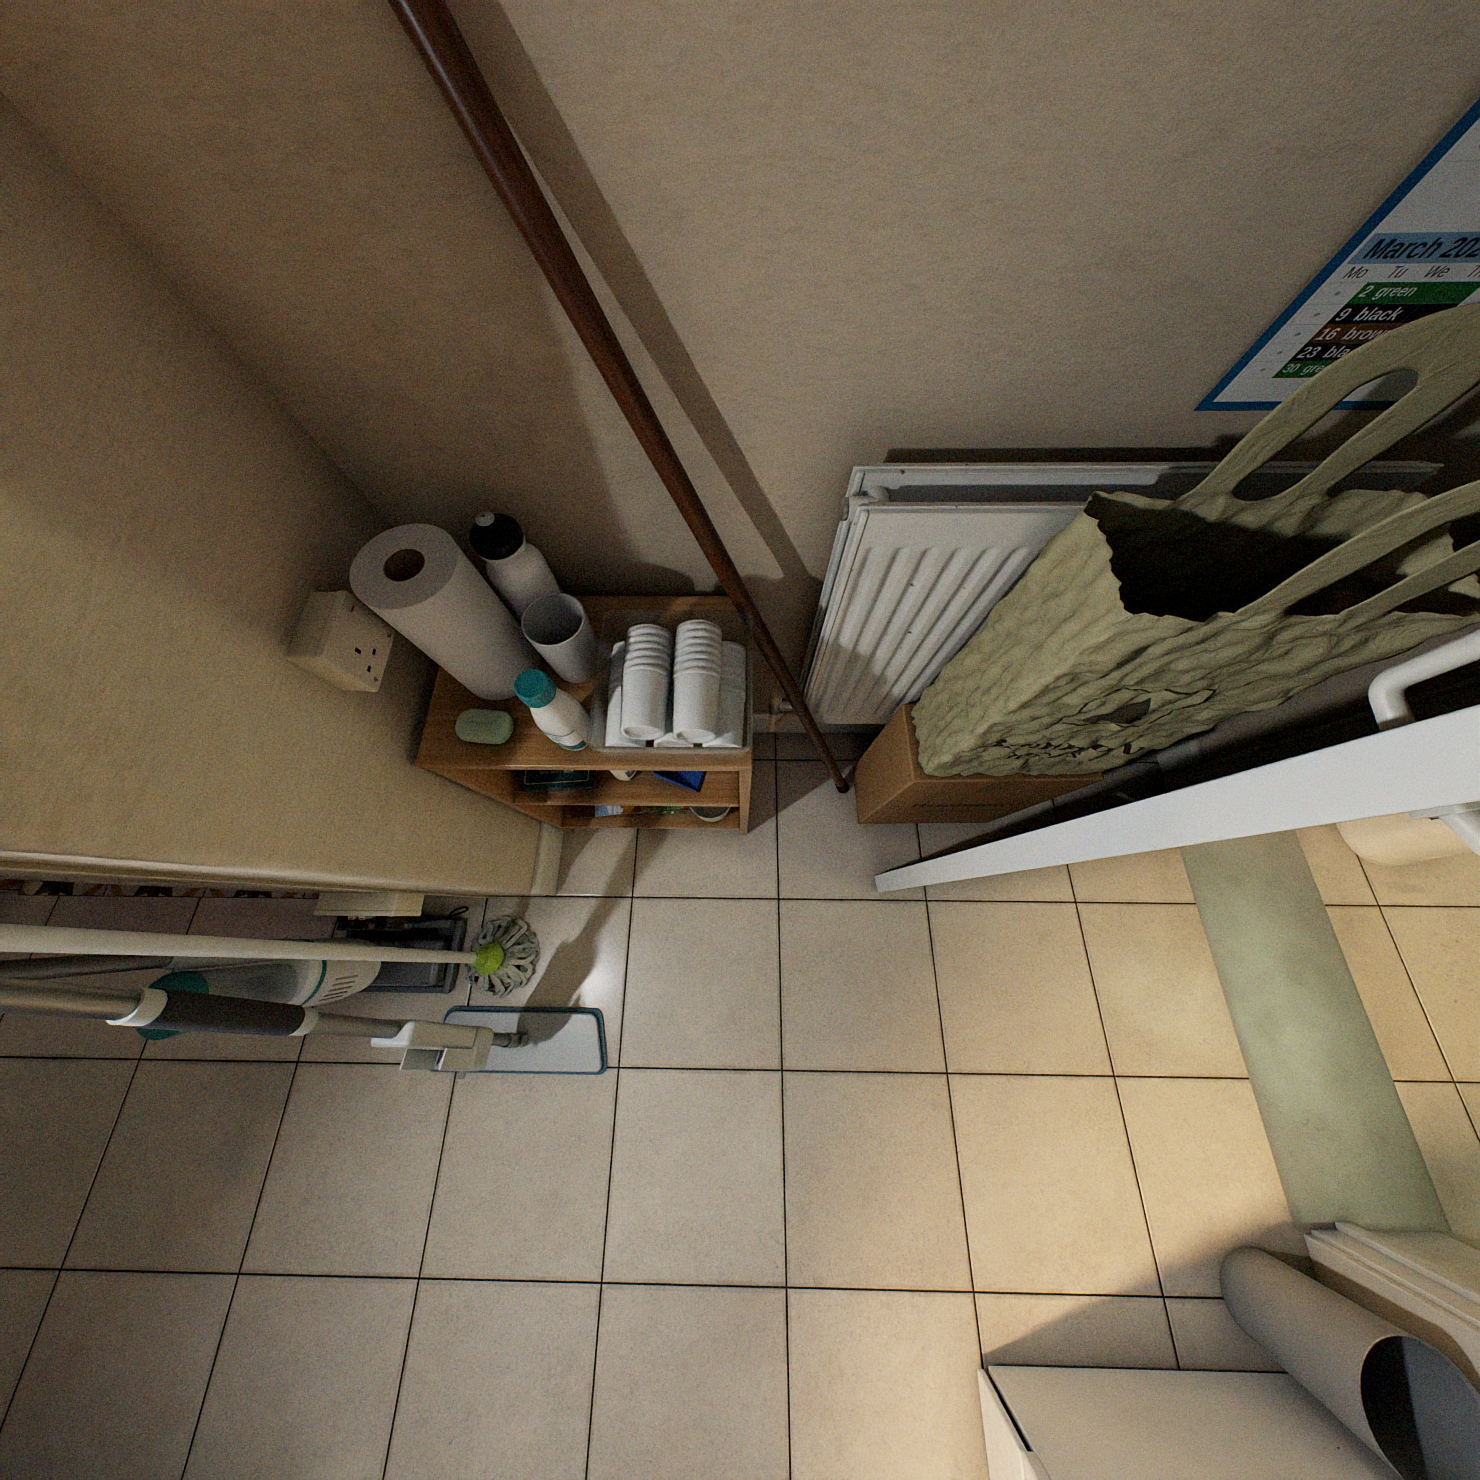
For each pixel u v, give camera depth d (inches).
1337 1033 43.13
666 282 16.10
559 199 14.25
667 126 12.91
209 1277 38.55
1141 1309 37.16
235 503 18.28
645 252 15.38
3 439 12.54
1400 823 45.21
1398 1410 30.97
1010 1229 38.90
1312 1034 43.13
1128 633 17.11
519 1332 37.18
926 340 17.64
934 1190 39.83
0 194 12.47
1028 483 20.94
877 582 23.89
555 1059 42.70
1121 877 48.19
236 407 18.30
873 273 15.81
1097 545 17.41
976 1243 38.63
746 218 14.60
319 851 22.01
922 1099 42.01
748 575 30.01
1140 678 20.29
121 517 14.93
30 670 13.04
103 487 14.51
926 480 20.86
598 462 22.58
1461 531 25.97
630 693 23.53
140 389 15.39
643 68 12.02
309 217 14.69
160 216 14.70
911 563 22.57
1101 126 12.82
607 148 13.29
